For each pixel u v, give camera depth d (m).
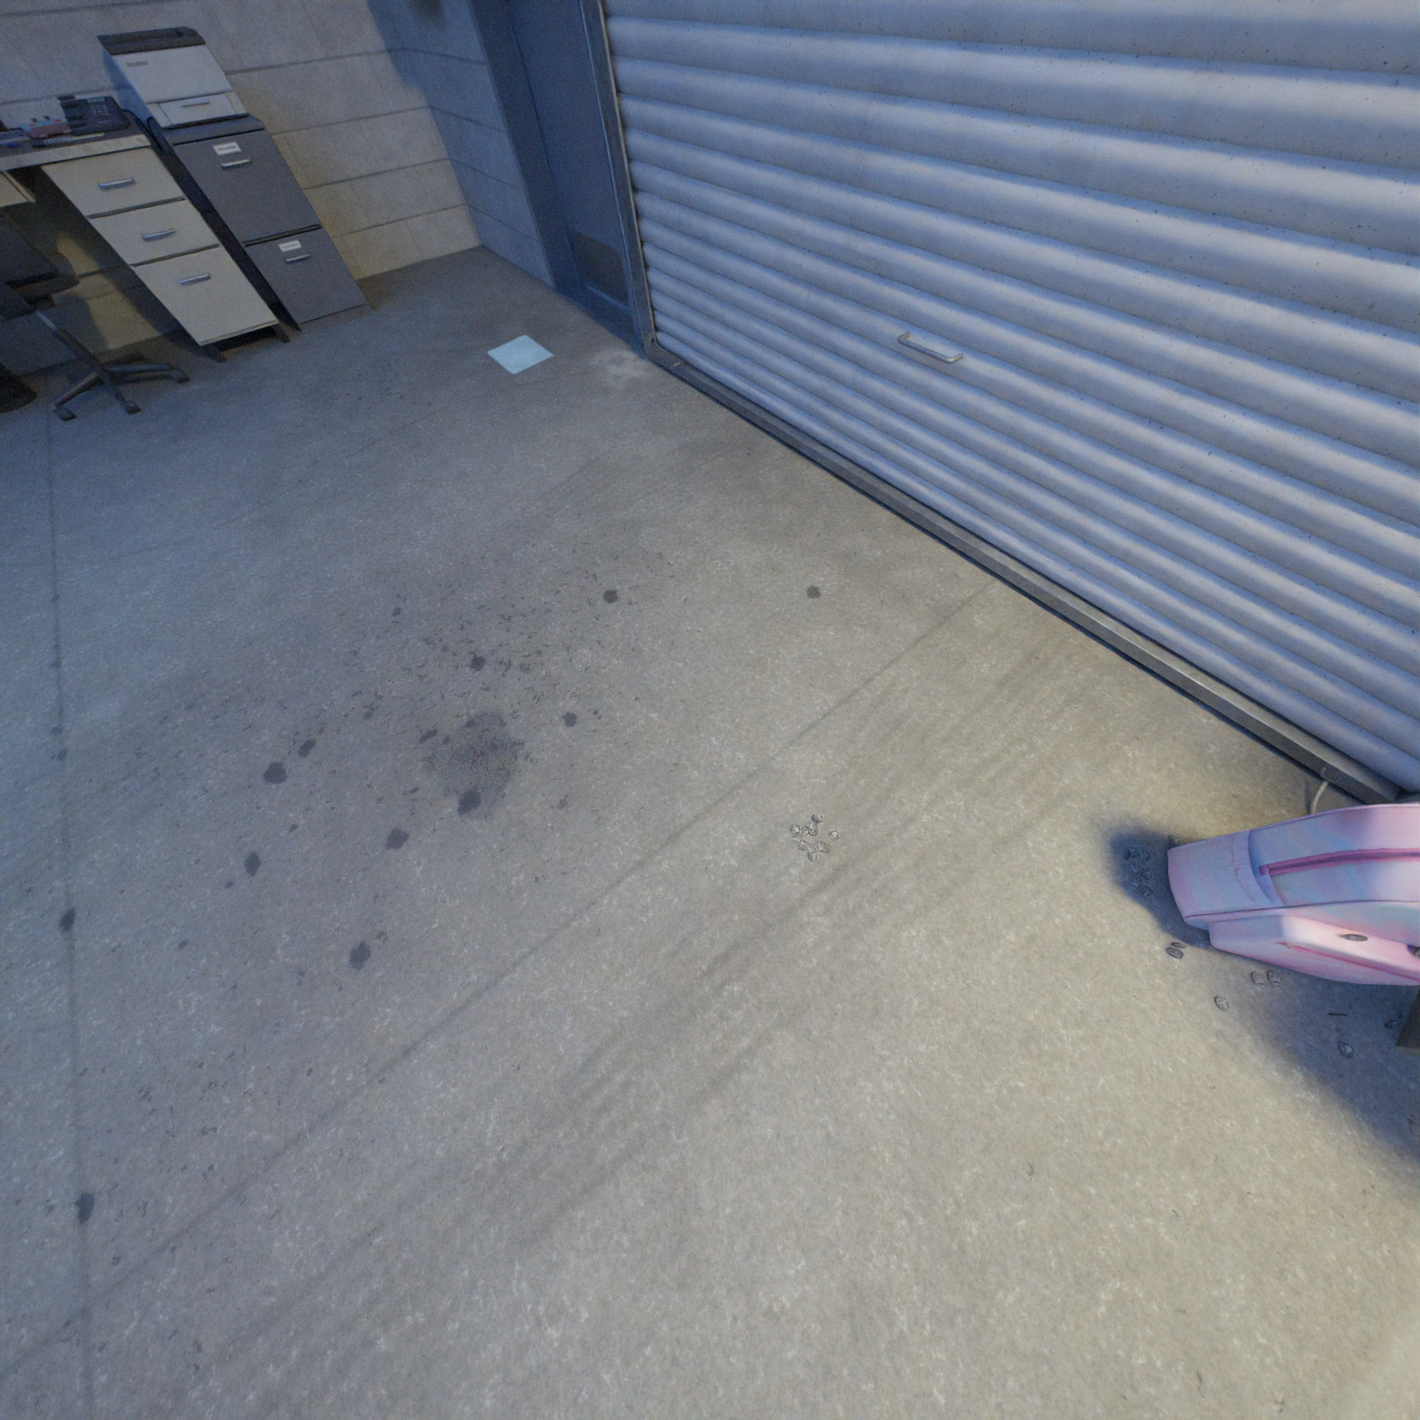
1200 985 0.917
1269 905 0.797
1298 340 0.801
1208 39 0.710
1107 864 1.038
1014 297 1.073
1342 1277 0.719
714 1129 0.833
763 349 1.755
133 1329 0.736
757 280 1.593
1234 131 0.738
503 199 2.712
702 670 1.347
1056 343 1.068
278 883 1.081
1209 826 1.072
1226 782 1.124
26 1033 0.946
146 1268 0.770
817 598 1.474
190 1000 0.966
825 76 1.115
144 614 1.543
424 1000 0.951
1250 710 1.154
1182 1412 0.660
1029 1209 0.768
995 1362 0.689
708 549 1.607
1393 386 0.756
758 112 1.281
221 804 1.187
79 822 1.176
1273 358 0.842
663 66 1.427
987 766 1.166
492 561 1.615
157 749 1.277
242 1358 0.717
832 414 1.671
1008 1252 0.745
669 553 1.604
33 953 1.023
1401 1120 0.807
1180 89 0.753
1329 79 0.659
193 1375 0.710
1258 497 0.948
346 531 1.726
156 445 2.081
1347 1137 0.799
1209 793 1.111
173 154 2.364
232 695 1.361
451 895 1.054
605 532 1.672
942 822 1.099
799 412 1.797
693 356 2.093
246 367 2.444
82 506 1.865
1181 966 0.935
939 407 1.363
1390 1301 0.705
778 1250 0.755
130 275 2.507
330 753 1.251
